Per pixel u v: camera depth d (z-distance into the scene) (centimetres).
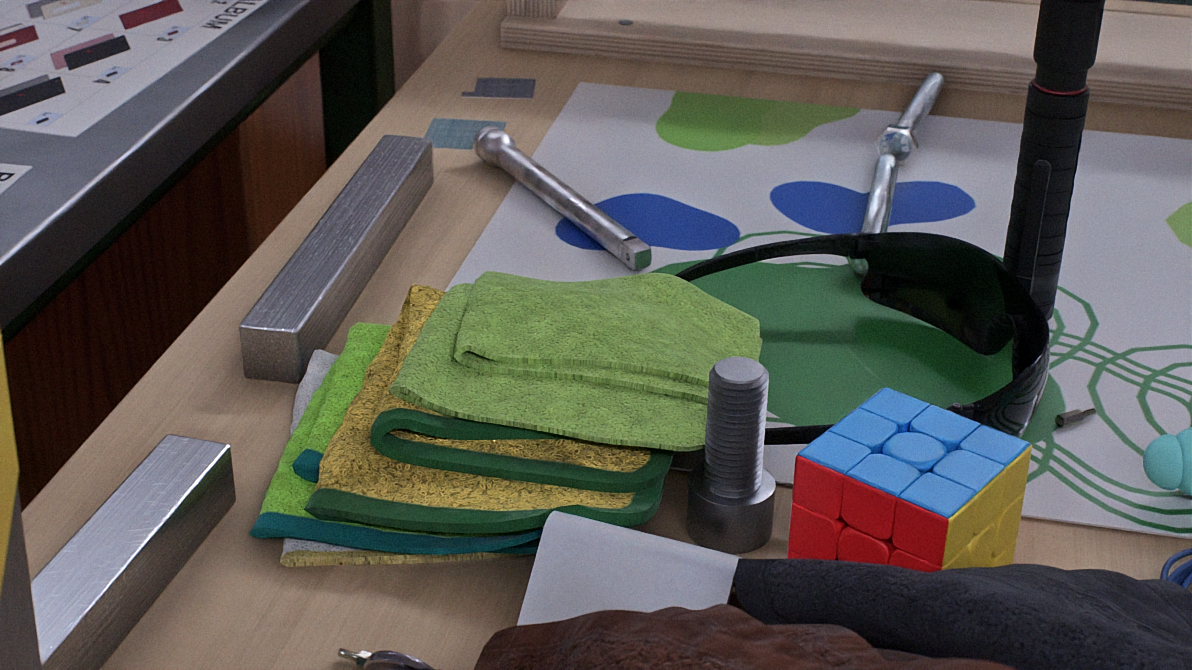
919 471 54.1
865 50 99.1
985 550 54.9
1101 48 100.1
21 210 75.3
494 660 47.2
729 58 100.2
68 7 98.8
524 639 47.3
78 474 62.8
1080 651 41.2
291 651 54.4
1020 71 96.9
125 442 64.7
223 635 55.0
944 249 71.9
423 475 59.2
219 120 90.7
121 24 96.4
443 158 88.4
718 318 69.8
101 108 85.5
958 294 72.2
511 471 58.8
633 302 68.1
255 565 58.2
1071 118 68.6
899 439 55.2
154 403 67.2
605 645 43.6
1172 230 81.9
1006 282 69.2
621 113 93.7
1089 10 66.3
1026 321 67.5
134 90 87.7
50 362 165.6
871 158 88.9
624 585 53.5
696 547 53.6
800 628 45.0
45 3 99.4
